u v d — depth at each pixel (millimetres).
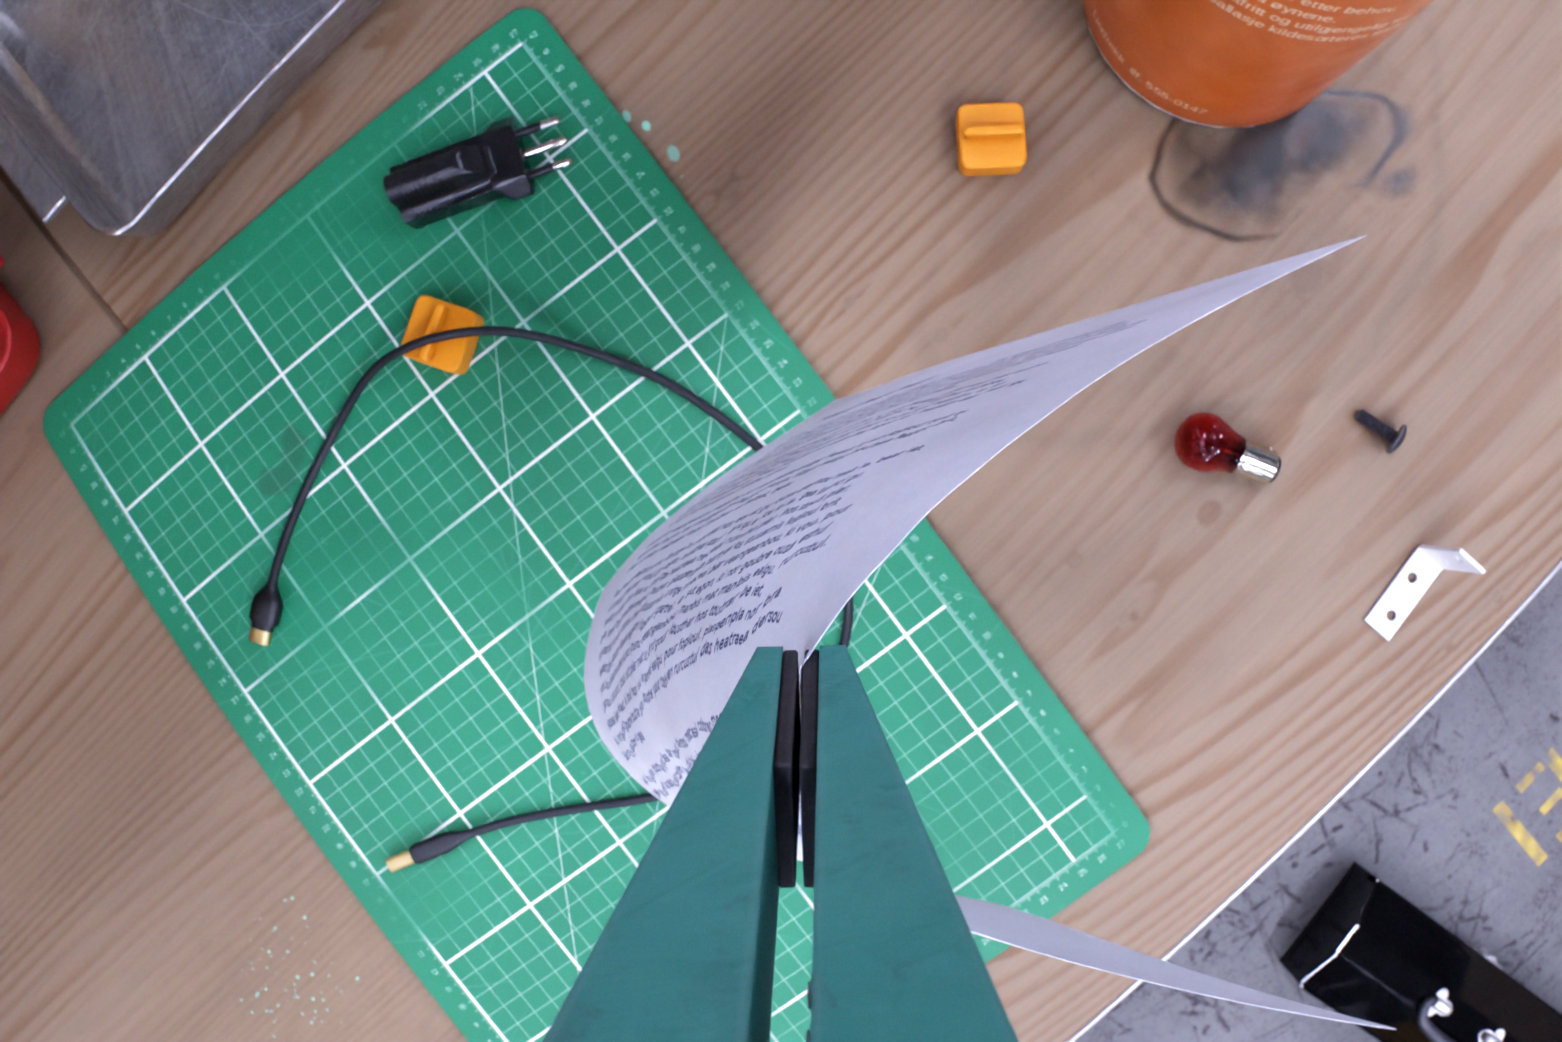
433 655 522
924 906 109
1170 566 510
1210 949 1406
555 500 518
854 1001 96
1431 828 1390
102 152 525
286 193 521
